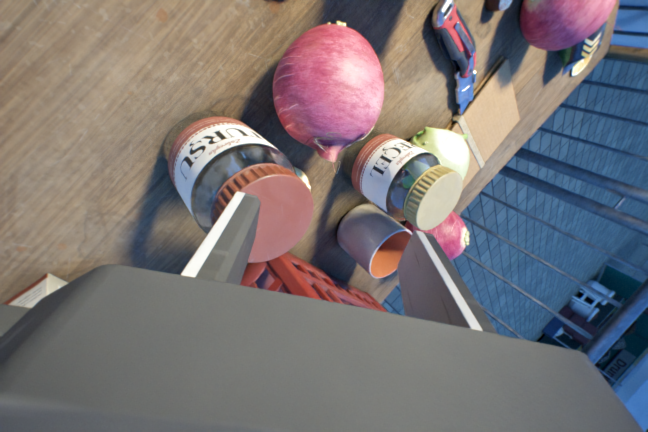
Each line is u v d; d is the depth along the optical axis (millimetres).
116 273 53
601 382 59
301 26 290
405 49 370
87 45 219
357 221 430
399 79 387
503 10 432
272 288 351
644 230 952
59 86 221
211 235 86
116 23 221
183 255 338
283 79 250
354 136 269
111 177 264
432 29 378
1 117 213
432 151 404
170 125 269
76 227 269
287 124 268
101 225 278
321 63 236
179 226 318
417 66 393
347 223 438
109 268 53
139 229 298
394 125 422
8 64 204
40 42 206
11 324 55
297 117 254
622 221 986
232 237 88
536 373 57
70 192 254
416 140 426
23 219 247
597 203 1032
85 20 212
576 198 1066
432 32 380
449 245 489
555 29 404
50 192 247
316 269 452
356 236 423
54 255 270
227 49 265
